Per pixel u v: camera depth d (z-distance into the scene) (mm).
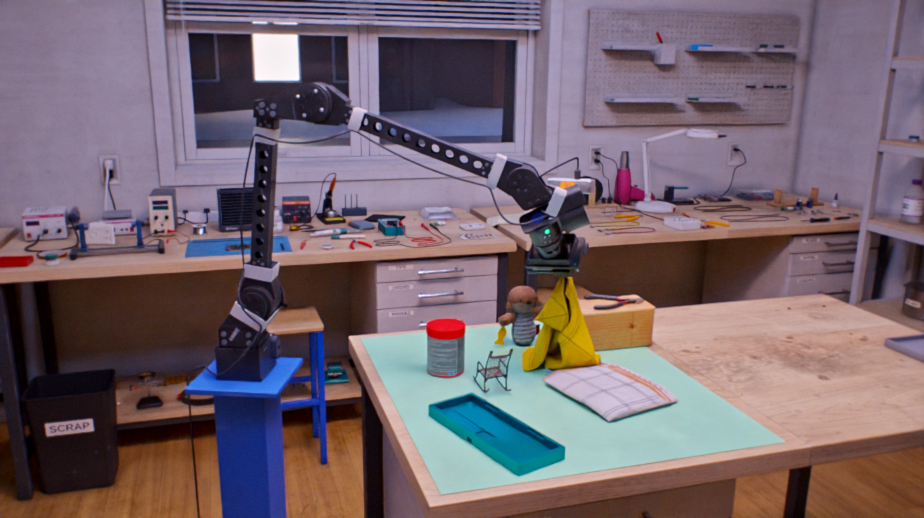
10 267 2445
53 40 2899
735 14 3704
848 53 3642
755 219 3359
